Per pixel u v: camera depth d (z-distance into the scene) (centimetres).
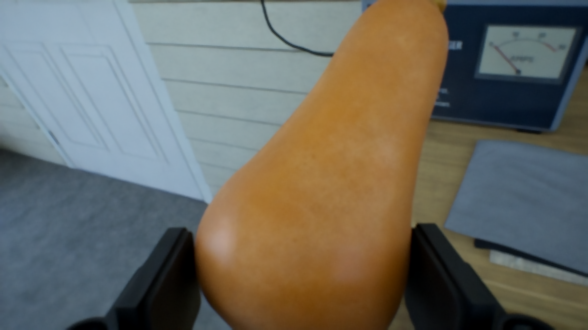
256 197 9.9
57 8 126.4
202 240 10.7
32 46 148.3
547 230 37.4
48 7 128.0
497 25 41.9
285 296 8.9
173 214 174.7
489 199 42.0
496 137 50.8
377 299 9.4
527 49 42.2
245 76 110.9
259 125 123.9
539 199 40.3
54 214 188.1
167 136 152.0
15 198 202.9
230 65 110.7
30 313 146.9
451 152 50.1
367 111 9.9
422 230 11.0
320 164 9.7
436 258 9.7
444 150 50.6
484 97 48.3
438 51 10.4
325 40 91.9
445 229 41.5
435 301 9.5
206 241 10.4
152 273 9.3
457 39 44.8
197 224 167.7
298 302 8.9
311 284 8.9
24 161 228.7
